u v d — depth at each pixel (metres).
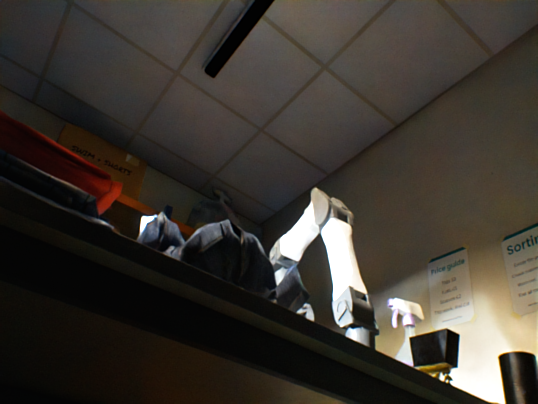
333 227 1.178
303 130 2.870
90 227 0.601
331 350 0.804
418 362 1.173
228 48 2.368
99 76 2.706
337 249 1.141
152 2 2.295
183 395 1.171
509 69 2.238
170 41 2.461
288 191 3.371
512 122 2.122
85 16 2.400
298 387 1.005
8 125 0.611
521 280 1.837
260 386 1.032
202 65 2.560
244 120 2.849
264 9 2.177
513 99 2.160
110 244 0.609
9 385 1.278
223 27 2.359
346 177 3.021
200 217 3.014
